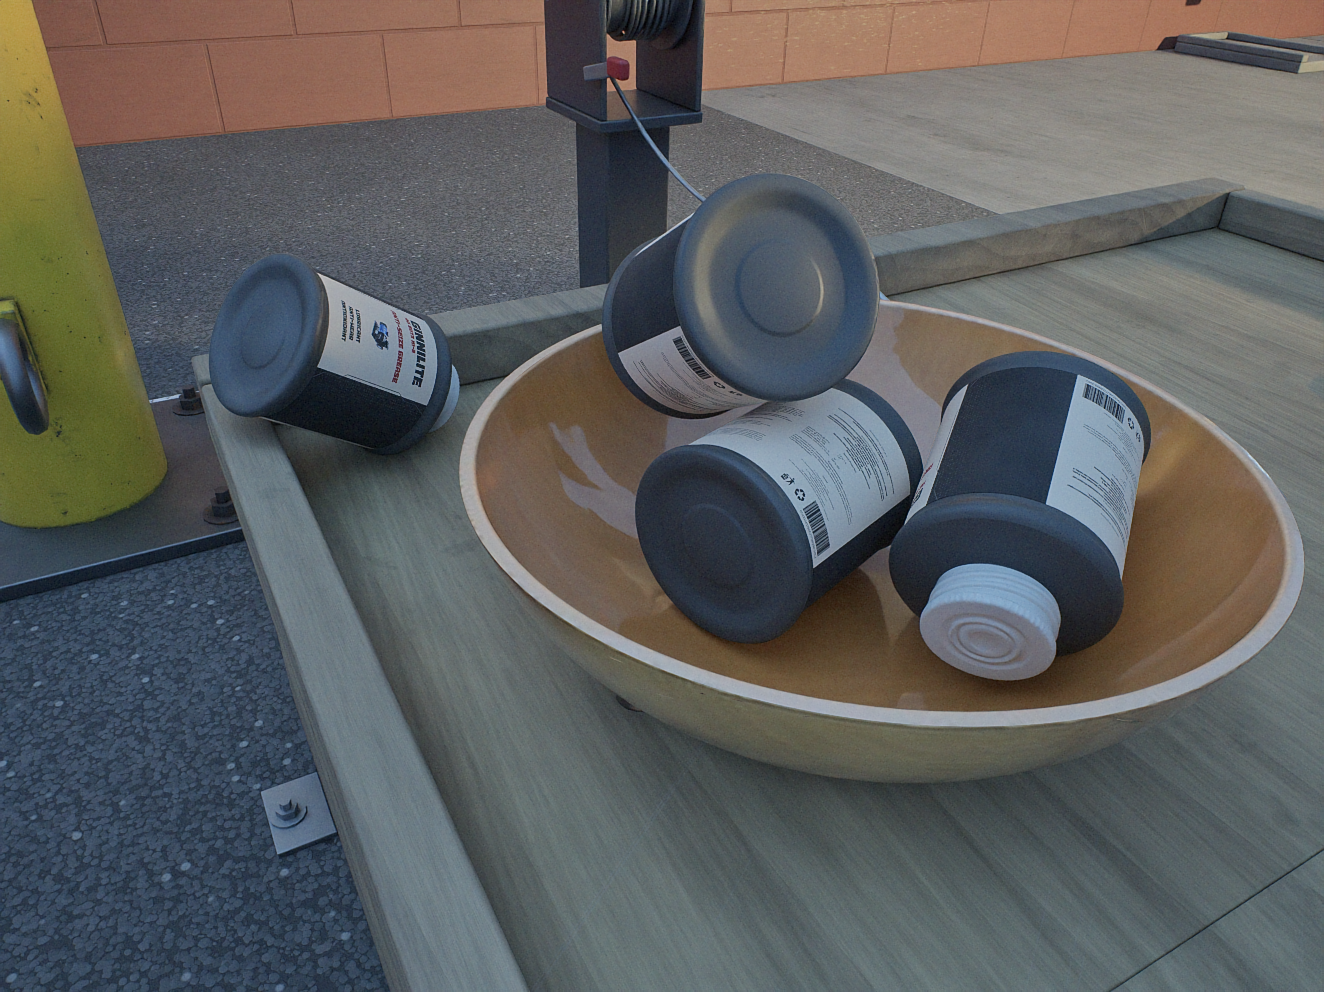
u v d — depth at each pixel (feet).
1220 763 1.316
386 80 8.084
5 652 2.693
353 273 5.185
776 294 1.266
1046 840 1.207
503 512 1.318
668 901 1.126
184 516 3.168
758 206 1.257
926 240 2.732
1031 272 2.911
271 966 1.947
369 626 1.519
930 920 1.112
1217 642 1.126
